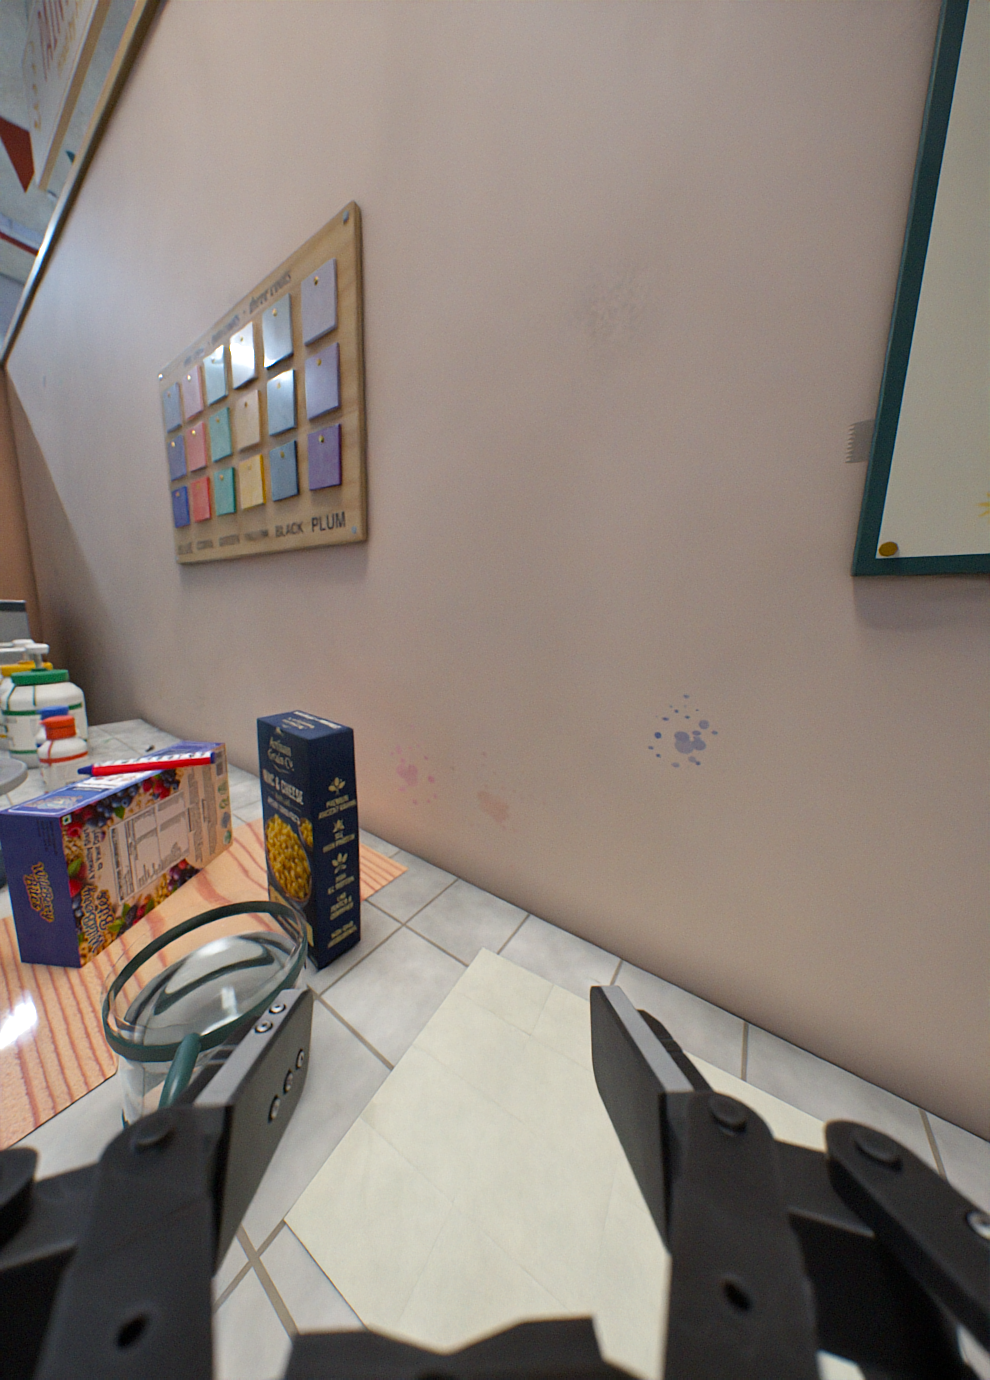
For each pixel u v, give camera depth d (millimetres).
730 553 299
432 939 402
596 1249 207
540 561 387
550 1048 302
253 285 605
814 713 281
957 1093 261
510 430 390
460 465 428
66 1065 283
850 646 266
